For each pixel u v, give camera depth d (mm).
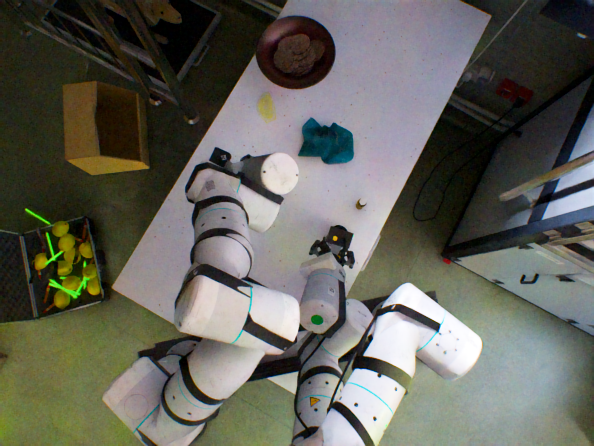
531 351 2090
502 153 1935
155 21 2137
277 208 968
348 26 1461
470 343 835
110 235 2185
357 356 826
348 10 1472
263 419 2036
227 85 2326
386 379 767
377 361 788
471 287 2142
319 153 1320
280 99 1416
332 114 1407
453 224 2197
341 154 1326
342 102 1414
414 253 2171
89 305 2068
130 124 2272
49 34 2228
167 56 2288
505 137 2020
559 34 1475
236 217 751
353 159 1381
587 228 1044
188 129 2283
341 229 1112
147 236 1338
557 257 1325
